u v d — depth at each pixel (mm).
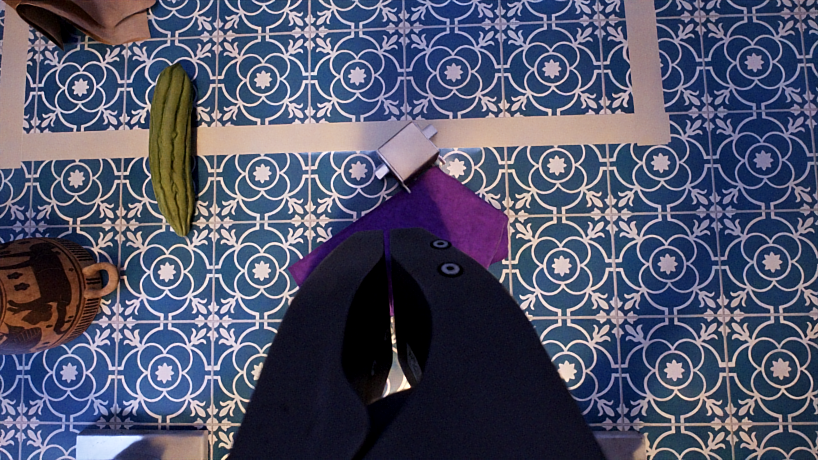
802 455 270
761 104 289
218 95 308
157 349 296
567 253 287
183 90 286
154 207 304
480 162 295
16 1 304
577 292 285
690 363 278
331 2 309
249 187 301
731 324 278
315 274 83
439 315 65
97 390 295
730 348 277
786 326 277
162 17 315
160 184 269
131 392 294
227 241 299
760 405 274
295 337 61
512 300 69
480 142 296
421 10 305
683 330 280
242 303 295
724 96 290
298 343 60
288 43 308
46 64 316
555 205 290
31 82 316
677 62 294
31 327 254
